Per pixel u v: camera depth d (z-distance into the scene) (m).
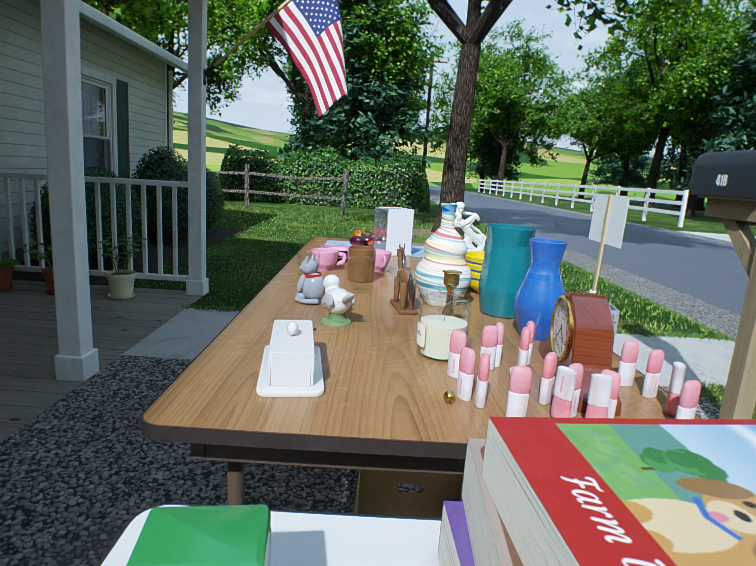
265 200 15.292
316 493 1.656
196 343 2.968
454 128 9.345
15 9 4.505
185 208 6.287
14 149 4.655
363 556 0.410
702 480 0.279
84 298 2.344
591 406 0.641
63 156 2.157
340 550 0.415
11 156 4.621
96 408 2.111
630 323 4.038
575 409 0.683
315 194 15.099
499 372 0.832
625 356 0.793
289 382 0.707
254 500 1.598
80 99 2.201
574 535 0.230
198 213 3.928
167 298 3.904
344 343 0.926
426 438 0.606
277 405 0.666
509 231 1.121
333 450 0.599
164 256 5.595
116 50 6.377
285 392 0.690
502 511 0.308
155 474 1.693
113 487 1.606
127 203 3.950
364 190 15.191
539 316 0.990
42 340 2.838
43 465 1.689
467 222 1.928
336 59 3.701
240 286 4.446
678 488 0.271
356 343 0.930
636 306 4.652
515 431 0.326
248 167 12.289
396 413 0.666
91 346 2.429
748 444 0.323
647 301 4.772
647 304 4.765
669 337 3.709
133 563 0.267
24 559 1.280
